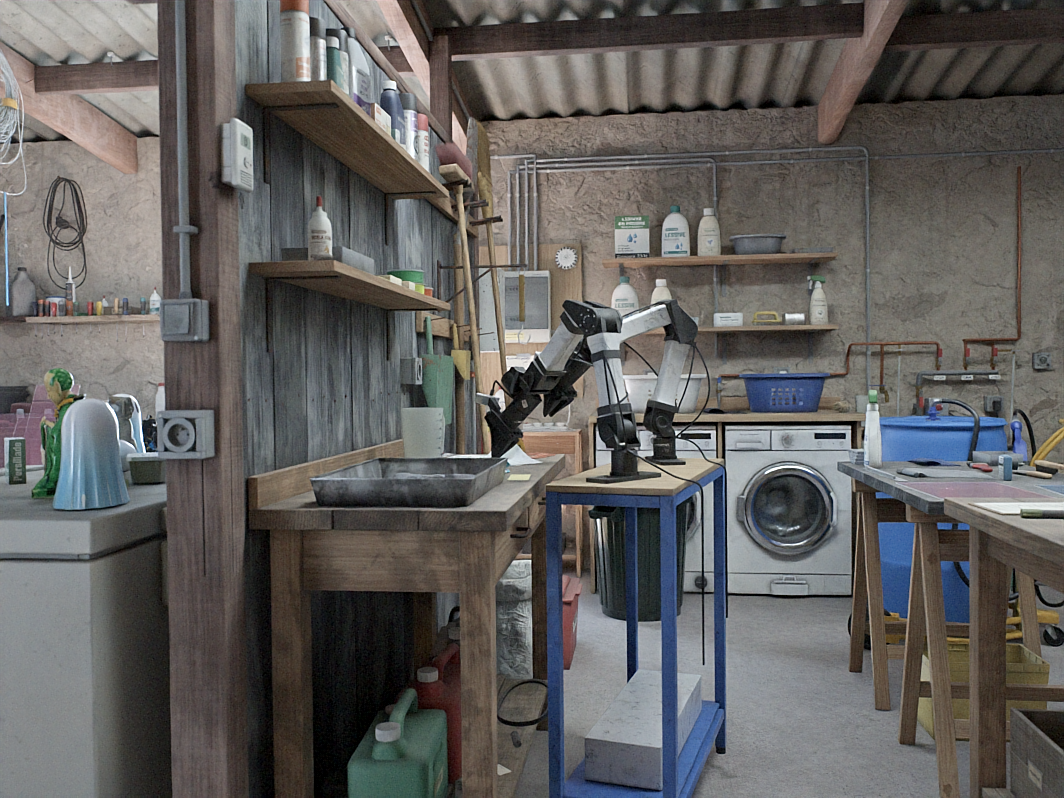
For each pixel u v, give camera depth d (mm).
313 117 1921
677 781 2000
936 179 5019
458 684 2220
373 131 2034
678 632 3948
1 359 5735
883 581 3782
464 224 3197
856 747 2705
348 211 2384
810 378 4637
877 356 5083
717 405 5170
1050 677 3309
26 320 5440
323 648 2162
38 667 1586
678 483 2059
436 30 4249
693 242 5193
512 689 2768
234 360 1696
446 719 2048
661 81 4844
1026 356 4991
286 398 1952
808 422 4774
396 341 2826
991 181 4988
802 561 4534
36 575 1583
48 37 4473
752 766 2582
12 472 2125
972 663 2111
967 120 4998
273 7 1902
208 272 1637
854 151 5070
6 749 1597
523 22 4306
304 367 2057
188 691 1660
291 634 1801
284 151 1953
